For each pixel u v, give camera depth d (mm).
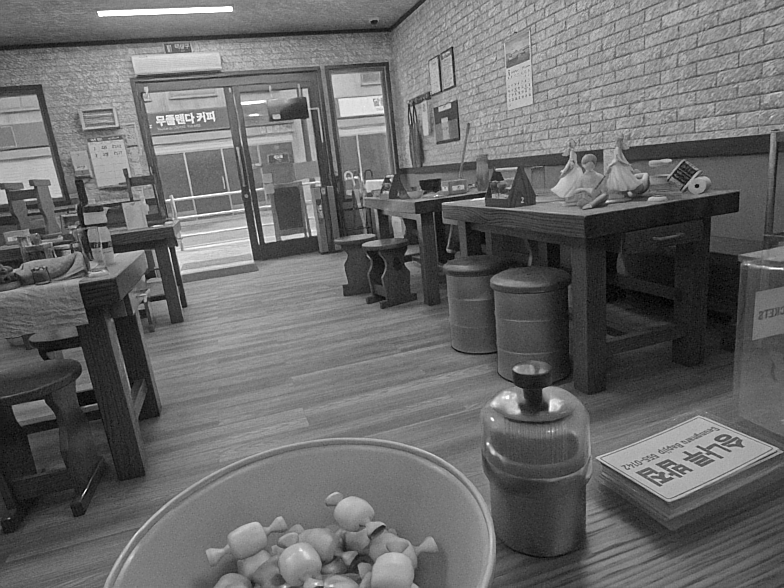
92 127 5488
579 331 1981
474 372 2345
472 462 1654
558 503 250
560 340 2117
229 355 2969
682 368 2139
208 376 2676
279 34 5865
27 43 5139
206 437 2023
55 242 3431
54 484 1625
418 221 3408
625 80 2965
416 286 4110
